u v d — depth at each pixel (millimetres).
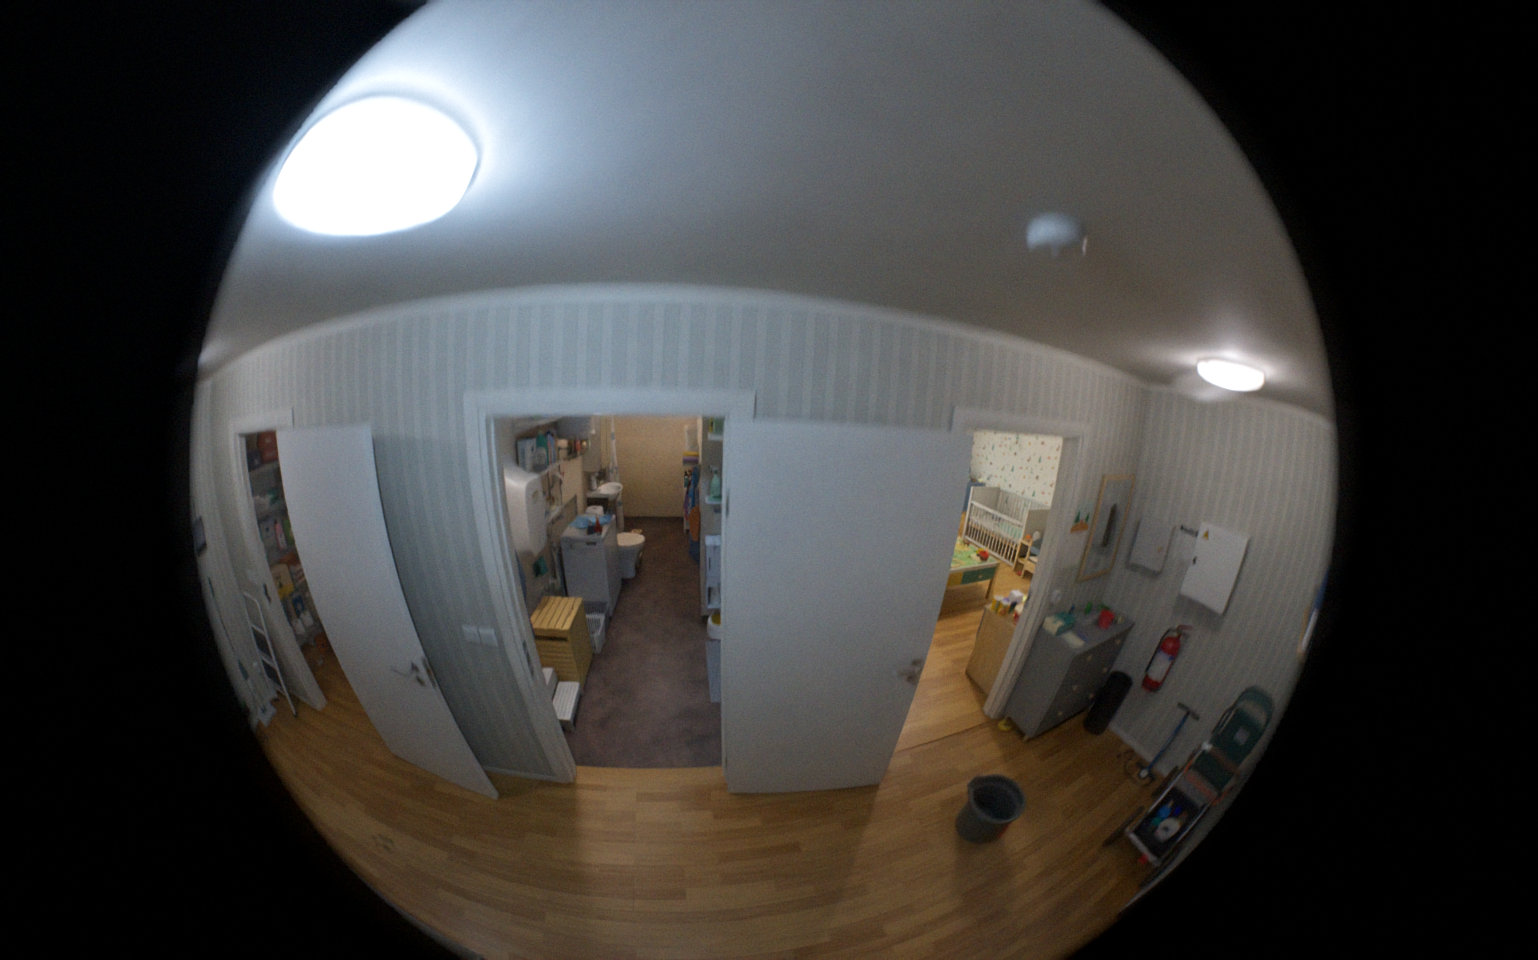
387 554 973
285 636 1034
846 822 1477
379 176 204
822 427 1249
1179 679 1282
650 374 1223
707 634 3182
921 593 1411
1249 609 887
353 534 933
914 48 189
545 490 2870
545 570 2614
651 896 998
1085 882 675
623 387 1215
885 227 610
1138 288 545
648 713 2212
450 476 1146
